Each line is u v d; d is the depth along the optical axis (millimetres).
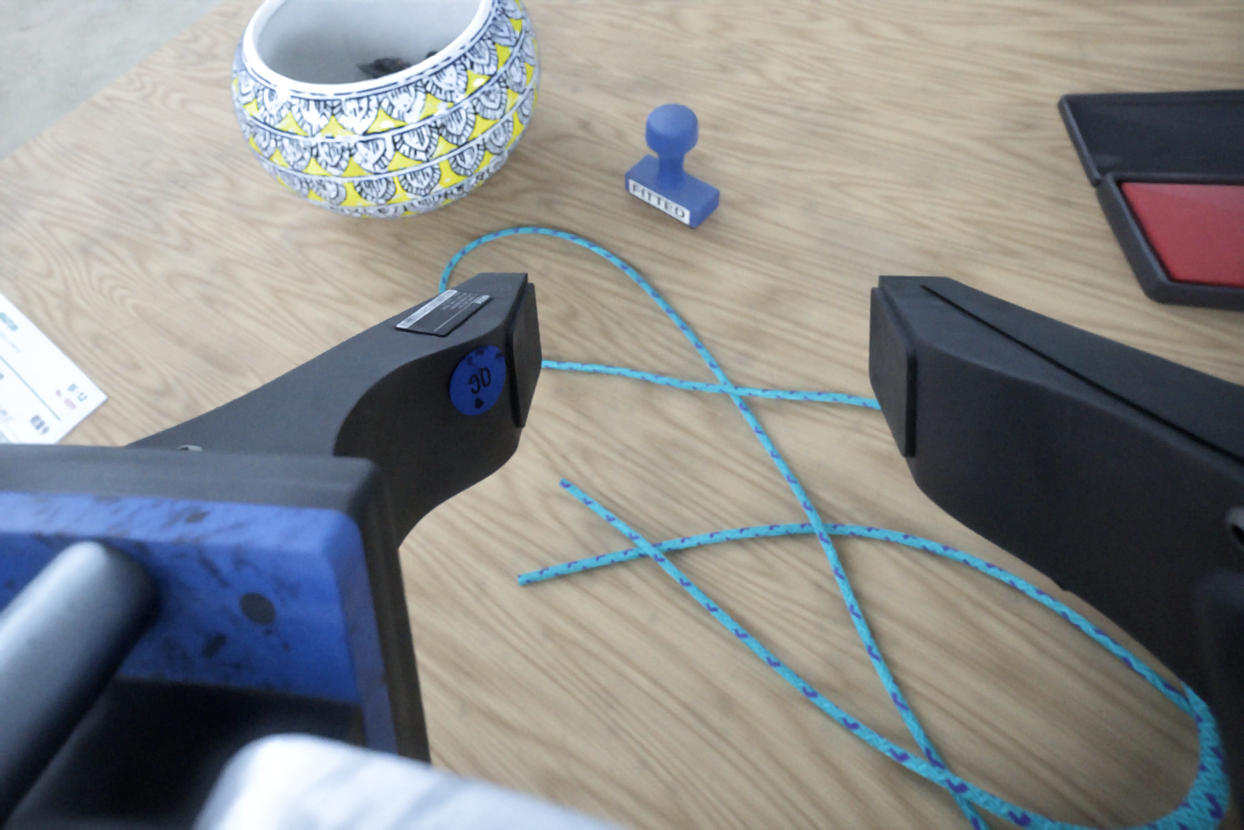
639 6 641
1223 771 292
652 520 360
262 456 67
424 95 417
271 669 60
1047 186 450
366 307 474
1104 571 85
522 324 118
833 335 408
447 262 487
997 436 89
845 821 290
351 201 449
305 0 541
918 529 341
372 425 96
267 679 61
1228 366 375
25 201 604
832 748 300
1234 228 403
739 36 590
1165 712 304
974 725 302
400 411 101
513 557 359
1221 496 73
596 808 299
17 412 466
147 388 462
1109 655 313
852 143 496
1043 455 86
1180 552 78
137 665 64
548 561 356
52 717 53
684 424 388
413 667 70
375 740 62
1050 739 300
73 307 518
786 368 399
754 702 311
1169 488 77
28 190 613
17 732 51
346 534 58
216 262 523
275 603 58
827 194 472
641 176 481
